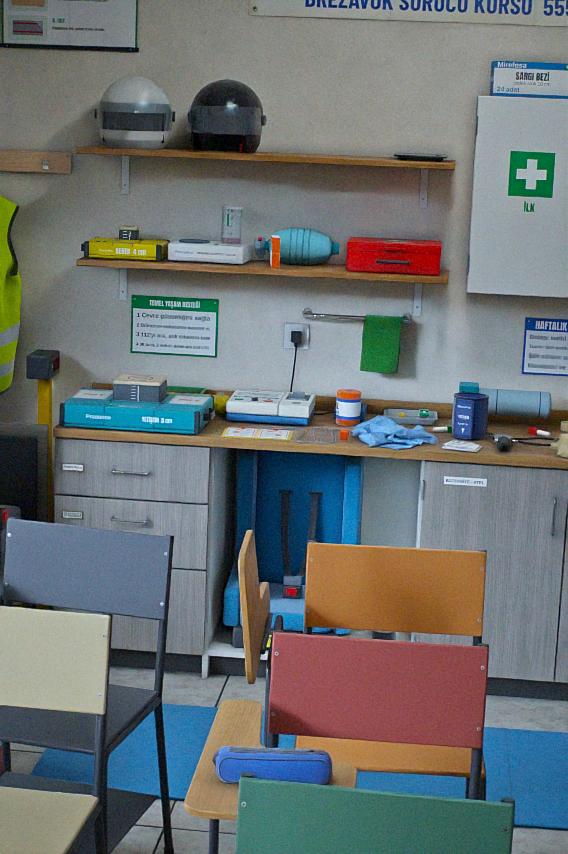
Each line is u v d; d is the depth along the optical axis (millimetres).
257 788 2471
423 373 5439
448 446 4960
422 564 3780
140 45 5331
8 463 5483
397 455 4943
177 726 4763
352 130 5307
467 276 5209
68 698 3227
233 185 5387
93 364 5564
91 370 5569
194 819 4182
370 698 3136
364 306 5417
